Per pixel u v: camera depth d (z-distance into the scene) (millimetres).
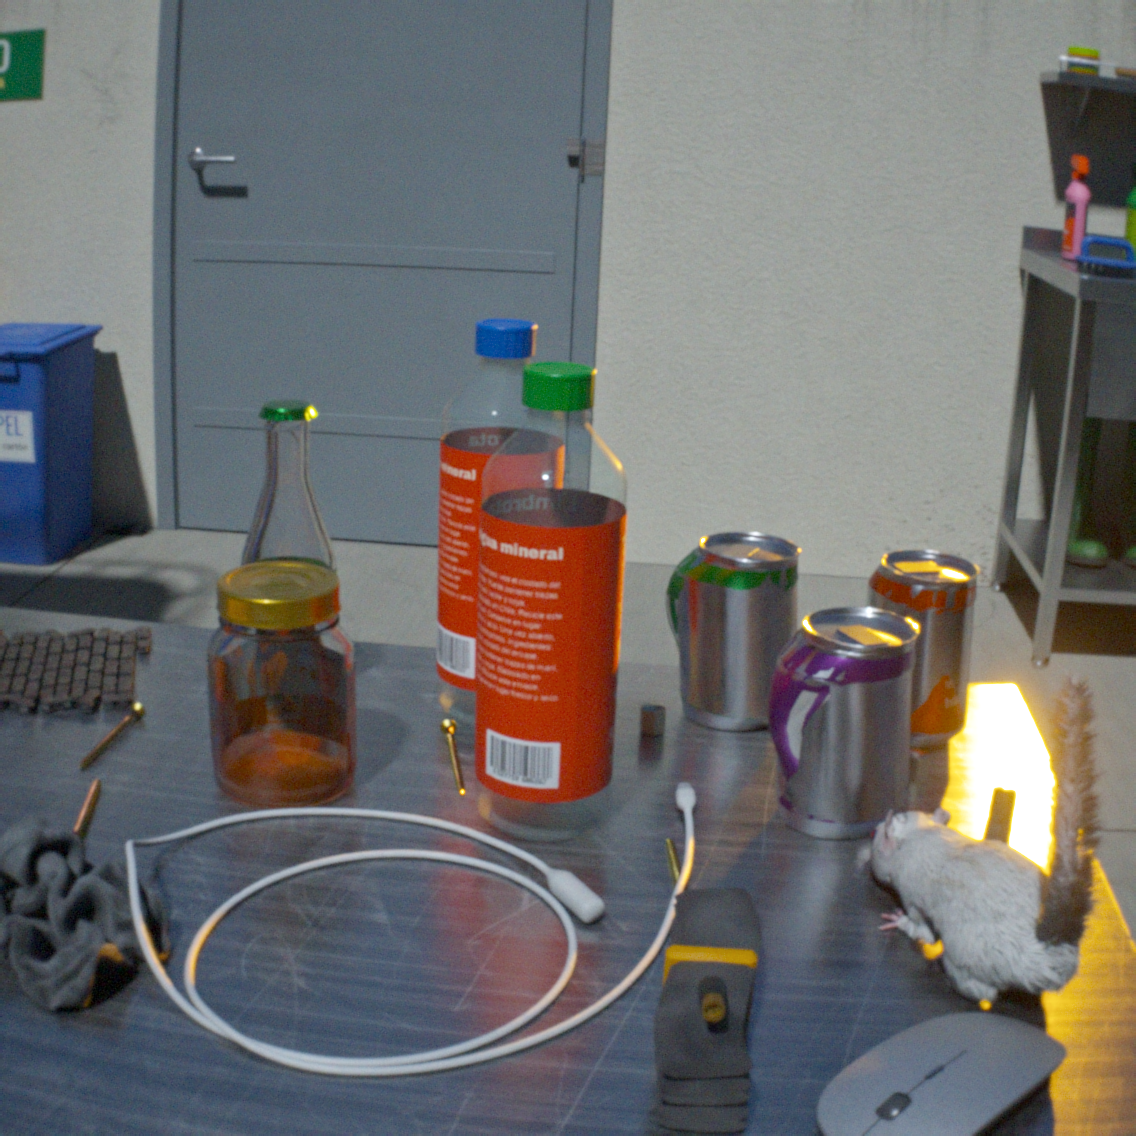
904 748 669
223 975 533
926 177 3466
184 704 780
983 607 3577
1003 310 3543
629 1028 519
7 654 812
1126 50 3324
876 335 3589
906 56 3385
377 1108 463
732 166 3499
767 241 3545
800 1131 461
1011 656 3250
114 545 3719
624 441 3717
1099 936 584
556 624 621
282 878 608
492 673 639
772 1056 504
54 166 3622
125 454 3835
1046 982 517
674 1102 453
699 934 531
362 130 3542
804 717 650
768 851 658
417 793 698
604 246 3581
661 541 3785
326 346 3708
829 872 640
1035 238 3469
